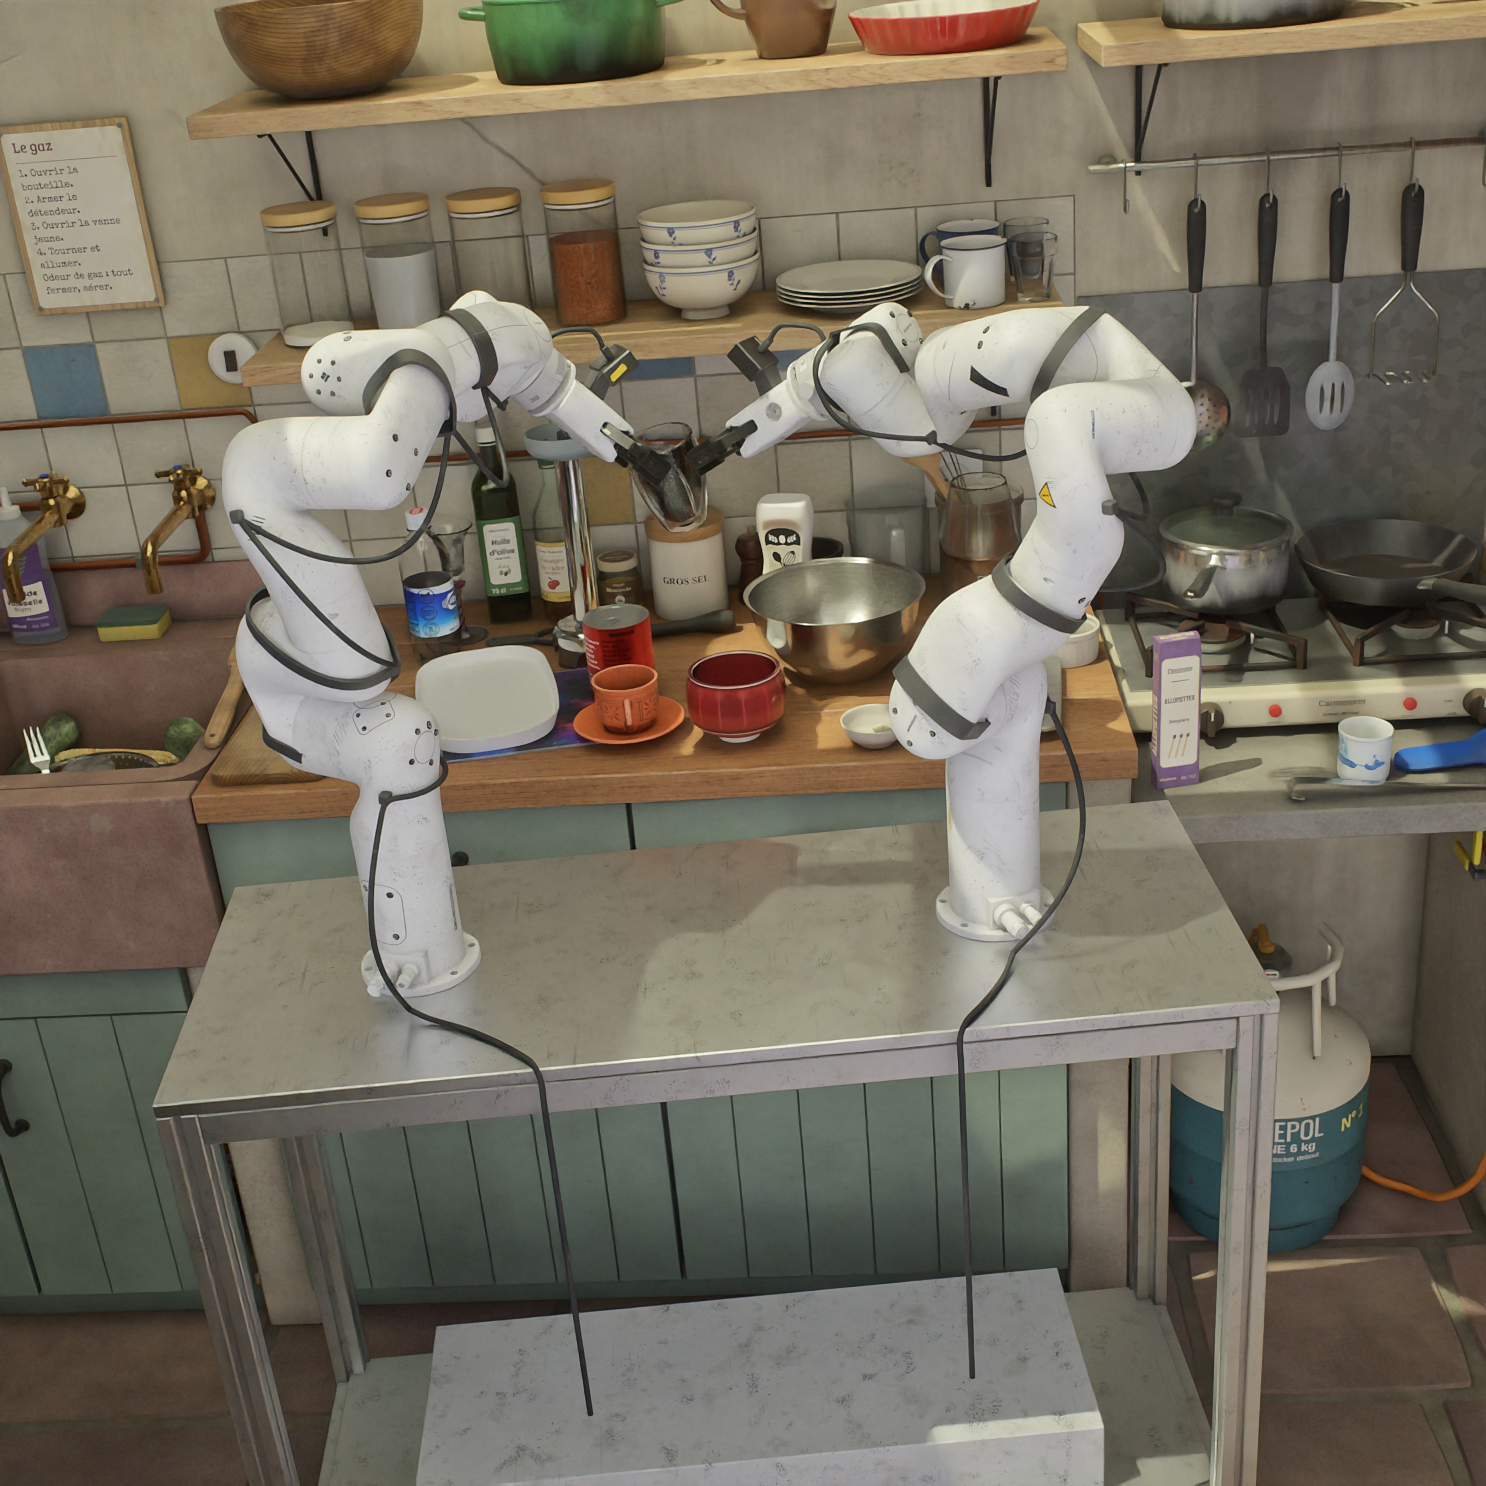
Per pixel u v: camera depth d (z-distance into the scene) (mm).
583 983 1961
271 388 2766
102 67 2583
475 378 1933
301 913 2141
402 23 2351
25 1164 2659
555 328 2558
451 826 2385
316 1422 2617
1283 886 3034
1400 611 2552
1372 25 2236
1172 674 2310
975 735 1831
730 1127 2564
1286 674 2501
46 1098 2607
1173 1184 2781
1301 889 3035
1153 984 1874
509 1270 2691
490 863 2211
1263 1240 1959
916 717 1831
